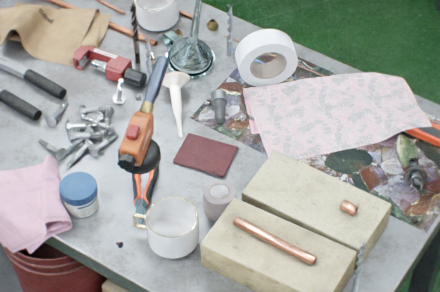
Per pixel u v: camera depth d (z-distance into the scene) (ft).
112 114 6.381
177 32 6.824
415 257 5.683
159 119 6.368
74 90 6.536
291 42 6.409
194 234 5.584
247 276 5.462
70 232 5.800
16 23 6.662
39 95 6.508
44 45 6.781
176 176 6.067
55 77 6.613
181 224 5.810
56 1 7.044
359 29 11.045
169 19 6.805
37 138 6.268
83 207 5.783
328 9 11.259
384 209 5.633
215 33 6.881
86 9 6.896
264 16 11.187
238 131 6.298
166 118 6.374
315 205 5.652
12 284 8.220
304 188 5.732
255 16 11.188
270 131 6.287
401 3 11.320
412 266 5.692
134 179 5.974
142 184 6.028
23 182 6.022
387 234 5.784
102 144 6.174
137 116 5.254
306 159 6.147
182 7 7.055
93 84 6.570
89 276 7.739
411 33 11.001
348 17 11.172
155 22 6.786
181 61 6.551
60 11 6.987
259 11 11.241
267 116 6.369
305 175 5.793
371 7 11.278
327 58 6.720
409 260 5.667
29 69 6.554
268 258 5.421
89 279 7.770
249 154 6.178
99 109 6.294
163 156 6.169
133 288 5.636
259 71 6.514
